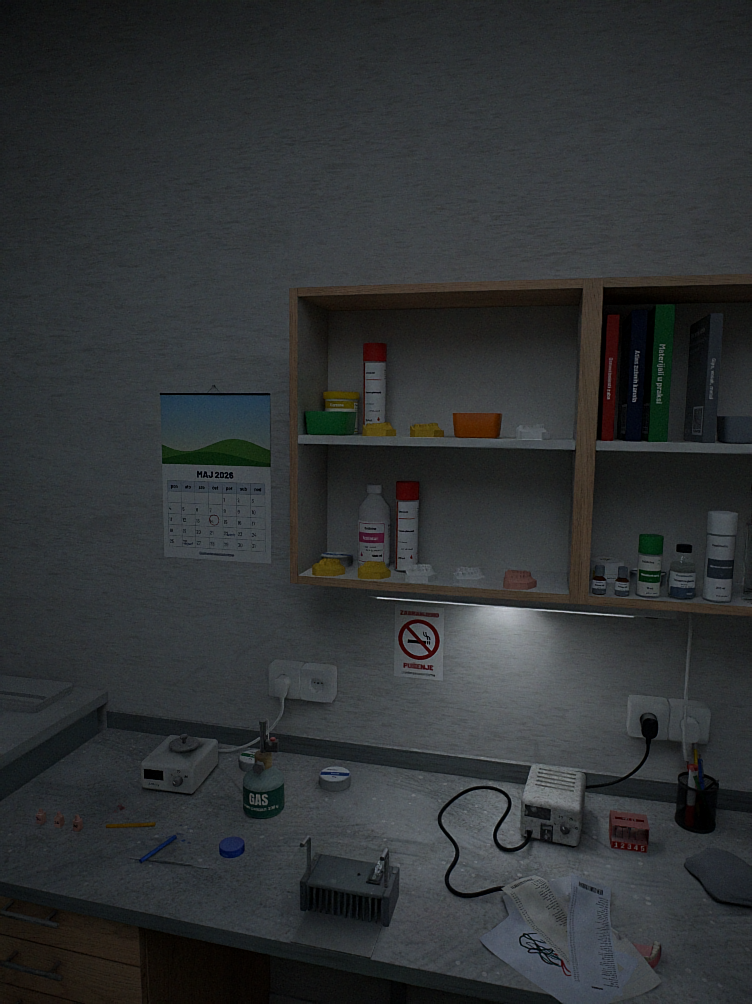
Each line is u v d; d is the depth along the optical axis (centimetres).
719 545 129.2
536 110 147.1
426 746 170.1
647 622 154.1
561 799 140.2
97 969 126.7
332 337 161.6
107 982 126.5
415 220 155.9
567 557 154.7
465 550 160.0
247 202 164.8
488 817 149.7
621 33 141.4
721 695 152.1
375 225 158.2
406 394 159.1
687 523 147.8
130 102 168.9
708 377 126.0
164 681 185.9
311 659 174.8
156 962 129.4
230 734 180.9
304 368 147.5
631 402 129.6
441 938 114.1
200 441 174.7
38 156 176.7
